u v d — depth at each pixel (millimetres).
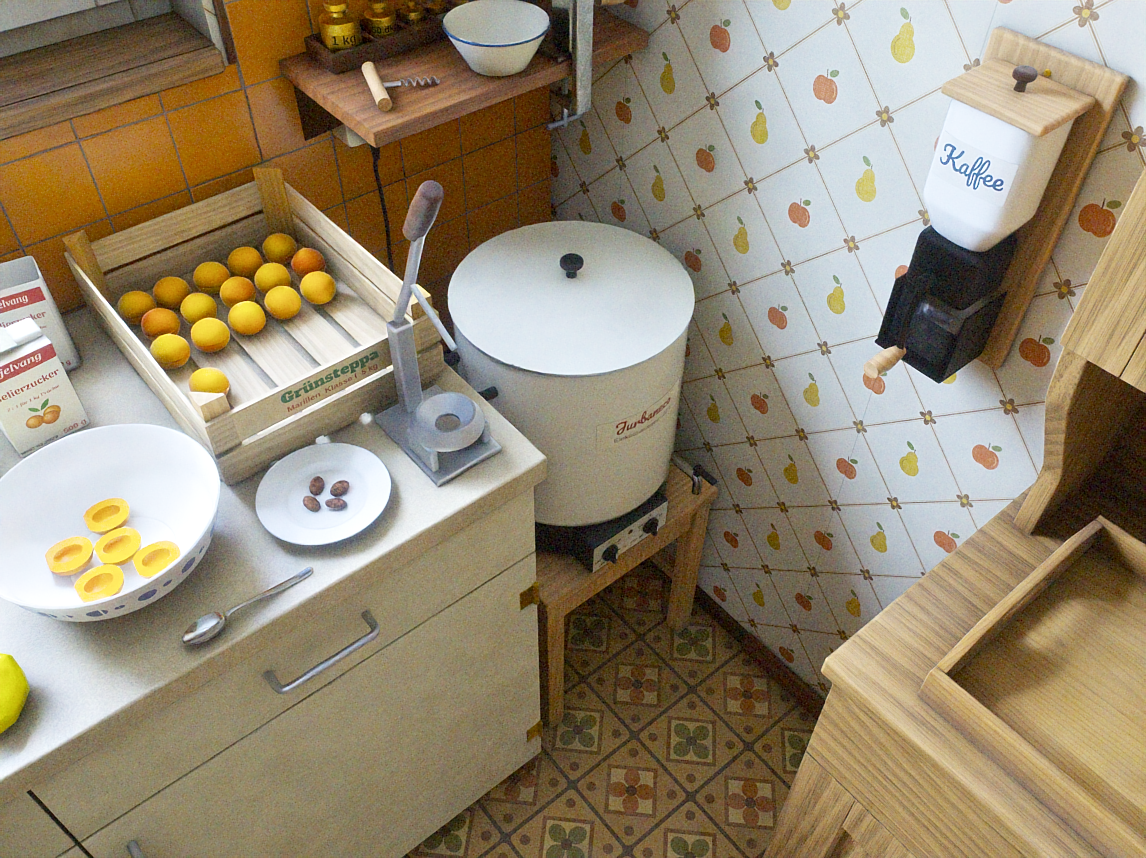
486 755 1533
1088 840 803
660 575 2058
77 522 1010
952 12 990
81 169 1181
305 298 1260
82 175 1186
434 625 1203
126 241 1231
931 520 1355
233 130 1279
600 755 1778
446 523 1048
